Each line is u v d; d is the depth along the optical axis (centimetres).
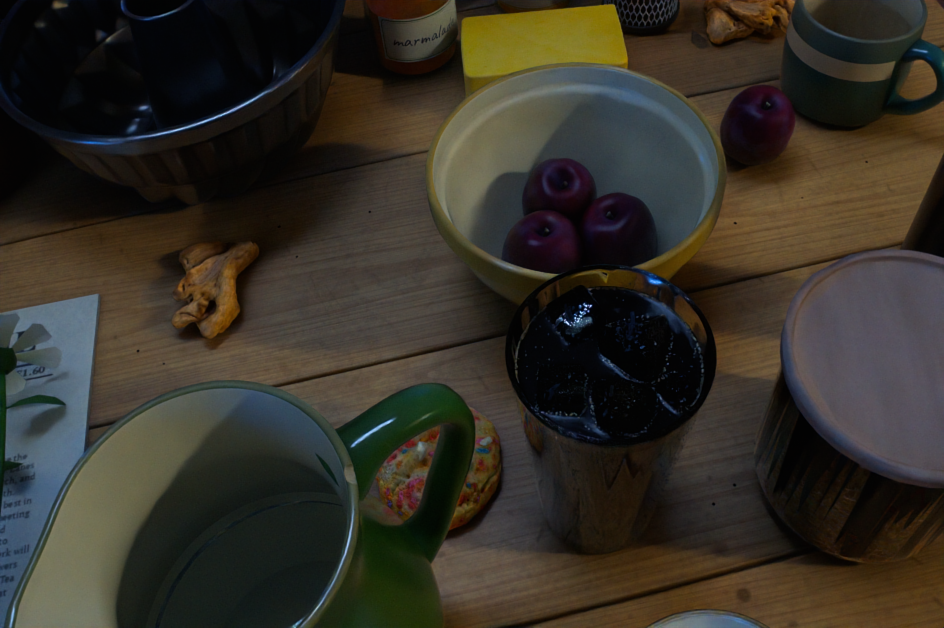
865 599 44.3
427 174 50.2
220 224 62.8
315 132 67.7
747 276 56.9
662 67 69.1
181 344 56.9
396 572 34.3
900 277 41.8
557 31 66.3
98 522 31.3
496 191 57.2
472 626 45.1
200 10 59.2
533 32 66.5
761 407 51.2
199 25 59.3
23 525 49.7
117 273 60.9
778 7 69.5
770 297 55.6
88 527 30.8
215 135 54.4
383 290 58.2
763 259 57.4
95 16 67.5
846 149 62.6
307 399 53.8
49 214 64.8
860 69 58.9
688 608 44.8
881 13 63.9
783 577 45.3
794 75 62.8
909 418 37.4
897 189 60.1
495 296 57.3
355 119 68.2
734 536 46.8
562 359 37.8
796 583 45.1
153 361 56.3
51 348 54.3
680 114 53.0
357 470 31.6
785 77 64.3
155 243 62.3
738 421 50.8
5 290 60.8
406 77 70.7
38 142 69.7
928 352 39.3
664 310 38.9
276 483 40.8
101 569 31.2
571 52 64.8
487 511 48.7
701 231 46.4
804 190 60.6
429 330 56.1
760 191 60.9
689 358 37.4
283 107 57.3
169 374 55.6
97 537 31.2
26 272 61.6
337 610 28.7
